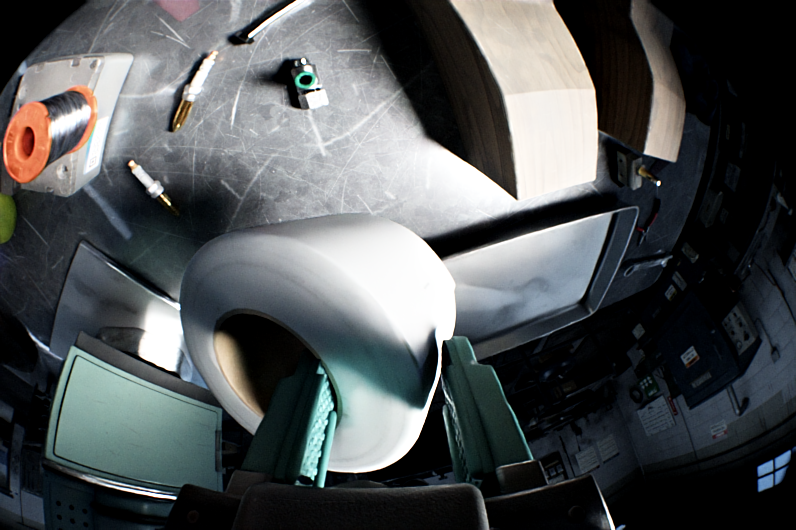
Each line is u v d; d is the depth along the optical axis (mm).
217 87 129
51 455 118
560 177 156
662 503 2015
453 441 92
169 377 323
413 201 259
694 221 1078
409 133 198
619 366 3379
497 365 2511
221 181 200
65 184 102
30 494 1468
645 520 2225
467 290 390
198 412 334
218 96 136
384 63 140
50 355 303
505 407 75
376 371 104
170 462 254
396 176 233
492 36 78
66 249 182
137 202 185
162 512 217
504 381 3544
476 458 62
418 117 185
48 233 153
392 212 267
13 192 67
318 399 93
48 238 158
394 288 105
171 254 246
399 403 107
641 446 2988
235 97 142
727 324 881
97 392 207
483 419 72
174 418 294
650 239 351
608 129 151
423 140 205
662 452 2370
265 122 168
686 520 1201
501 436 65
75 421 164
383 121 186
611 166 224
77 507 174
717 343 991
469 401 81
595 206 272
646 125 102
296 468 67
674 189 240
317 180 223
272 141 183
